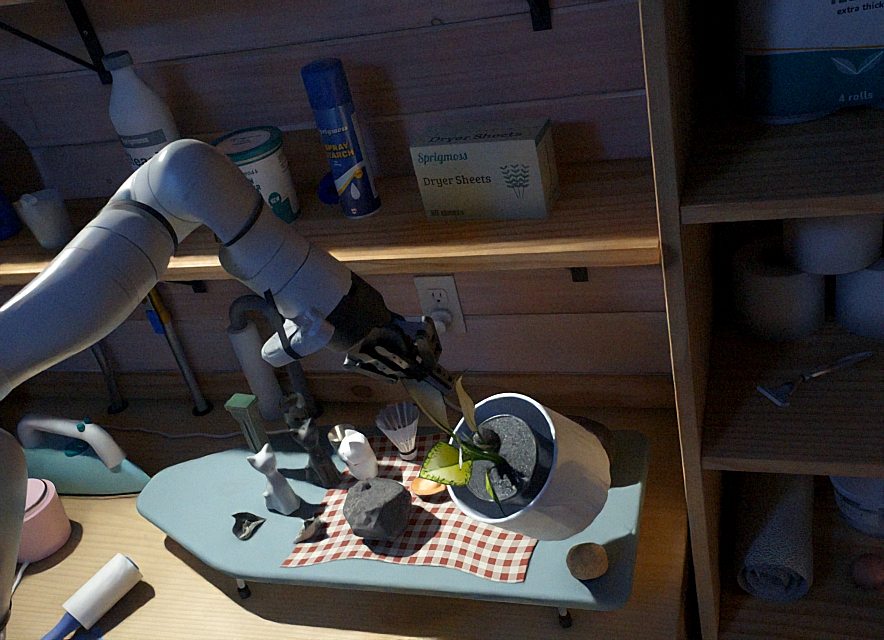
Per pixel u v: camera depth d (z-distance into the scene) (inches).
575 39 47.19
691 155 37.36
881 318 44.15
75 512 62.41
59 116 59.56
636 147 49.62
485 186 45.86
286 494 52.16
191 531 53.20
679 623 45.71
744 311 46.50
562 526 40.44
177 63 54.76
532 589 44.39
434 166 46.21
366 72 51.55
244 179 31.78
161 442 67.18
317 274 33.09
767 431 41.10
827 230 42.11
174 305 66.67
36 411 74.56
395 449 55.36
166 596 53.91
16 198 64.85
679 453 54.89
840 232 42.01
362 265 46.51
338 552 49.17
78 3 53.92
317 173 56.43
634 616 45.89
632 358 57.85
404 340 35.28
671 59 31.79
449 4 47.99
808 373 42.81
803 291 44.56
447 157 45.65
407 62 50.51
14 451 24.14
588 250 42.29
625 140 49.56
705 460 40.64
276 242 32.28
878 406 41.04
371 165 54.99
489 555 46.75
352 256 46.83
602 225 43.96
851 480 50.38
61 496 63.86
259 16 51.46
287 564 49.23
